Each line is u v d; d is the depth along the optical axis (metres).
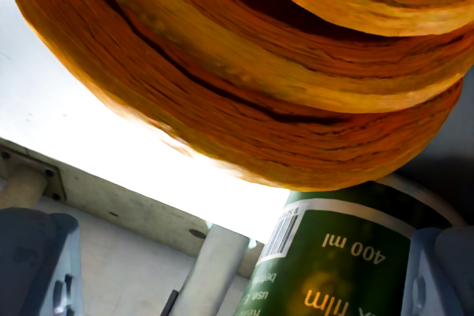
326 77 0.194
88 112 0.366
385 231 0.304
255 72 0.192
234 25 0.189
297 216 0.318
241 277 2.455
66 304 0.096
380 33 0.191
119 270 2.458
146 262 2.470
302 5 0.186
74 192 2.458
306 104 0.199
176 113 0.194
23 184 2.394
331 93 0.196
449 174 0.301
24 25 0.333
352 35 0.197
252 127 0.199
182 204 0.397
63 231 0.096
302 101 0.198
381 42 0.198
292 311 0.293
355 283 0.295
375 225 0.304
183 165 0.369
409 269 0.099
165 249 2.489
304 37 0.192
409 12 0.185
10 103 0.386
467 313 0.087
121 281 2.444
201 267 1.830
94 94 0.195
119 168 0.394
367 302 0.292
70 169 2.355
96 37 0.189
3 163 2.495
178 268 2.464
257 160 0.200
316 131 0.204
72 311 0.099
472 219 0.317
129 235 2.506
